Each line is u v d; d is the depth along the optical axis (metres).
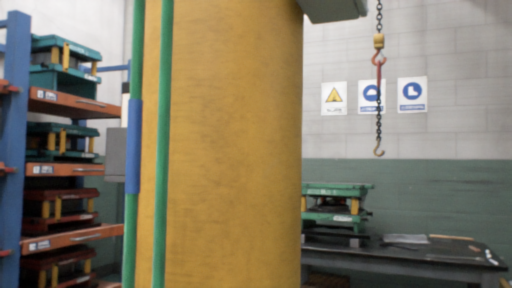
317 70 3.349
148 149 0.593
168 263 0.552
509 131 2.805
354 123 3.208
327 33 3.335
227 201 0.544
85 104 2.715
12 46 2.239
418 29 3.070
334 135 3.263
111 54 3.968
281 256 0.581
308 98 3.363
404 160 3.051
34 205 2.672
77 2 3.565
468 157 2.891
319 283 2.656
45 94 2.418
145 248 0.583
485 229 2.824
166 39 0.485
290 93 0.606
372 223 3.111
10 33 2.251
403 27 3.112
